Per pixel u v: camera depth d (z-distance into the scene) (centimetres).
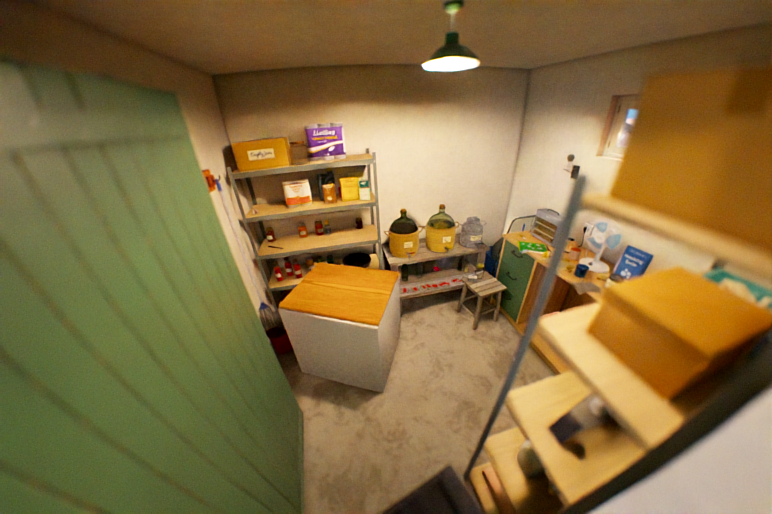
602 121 167.6
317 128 193.4
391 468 143.1
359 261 273.0
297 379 202.8
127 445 37.9
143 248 52.1
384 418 171.5
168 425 48.9
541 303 63.1
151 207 56.7
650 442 38.4
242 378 90.9
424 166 251.6
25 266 28.1
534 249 198.1
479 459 143.6
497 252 276.7
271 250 228.2
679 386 41.7
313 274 205.4
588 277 163.9
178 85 133.1
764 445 20.8
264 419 102.6
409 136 234.1
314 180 236.4
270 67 178.8
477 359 210.8
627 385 48.5
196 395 61.1
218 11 84.5
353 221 265.4
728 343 37.2
